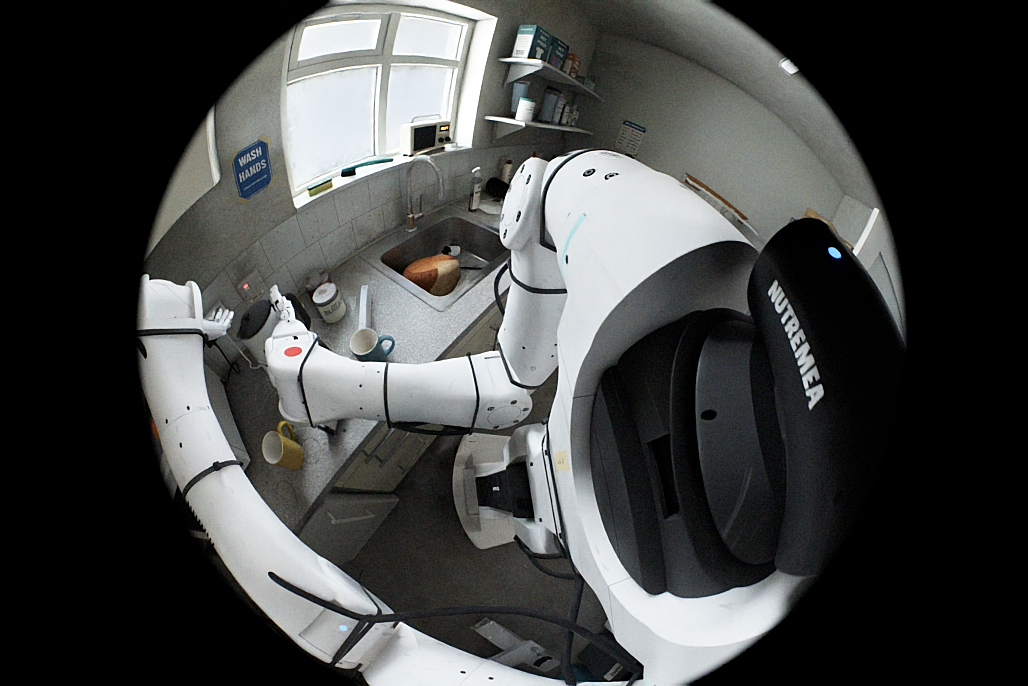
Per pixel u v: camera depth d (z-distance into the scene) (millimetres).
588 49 874
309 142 408
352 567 672
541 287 225
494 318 1021
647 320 90
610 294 82
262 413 379
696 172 1343
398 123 675
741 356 50
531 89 940
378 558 774
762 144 752
